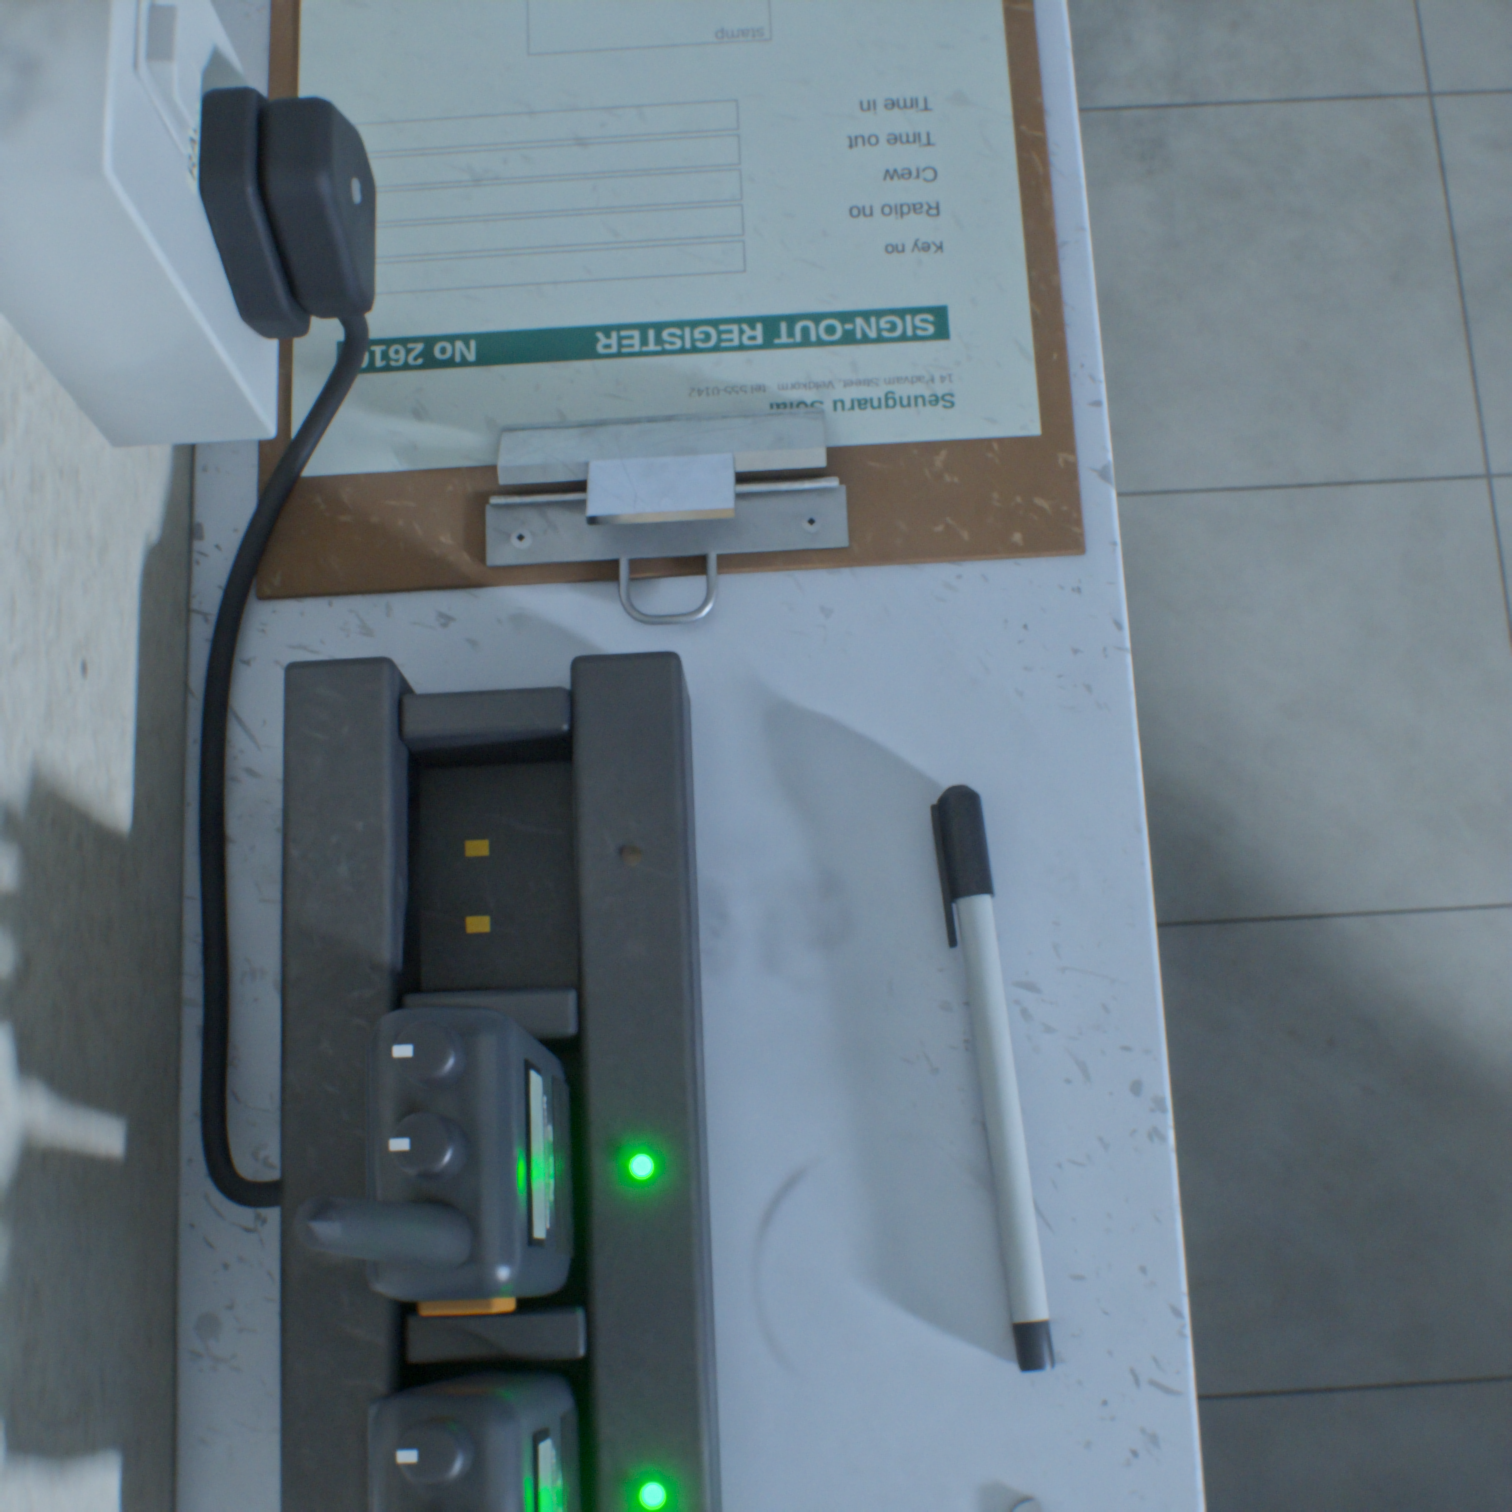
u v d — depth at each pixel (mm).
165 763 551
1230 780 1533
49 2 404
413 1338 483
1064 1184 531
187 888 558
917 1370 520
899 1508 512
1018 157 600
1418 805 1523
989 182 598
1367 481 1587
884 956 547
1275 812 1526
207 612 578
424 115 610
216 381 486
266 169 458
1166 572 1575
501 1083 415
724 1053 542
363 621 575
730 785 560
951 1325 523
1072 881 550
